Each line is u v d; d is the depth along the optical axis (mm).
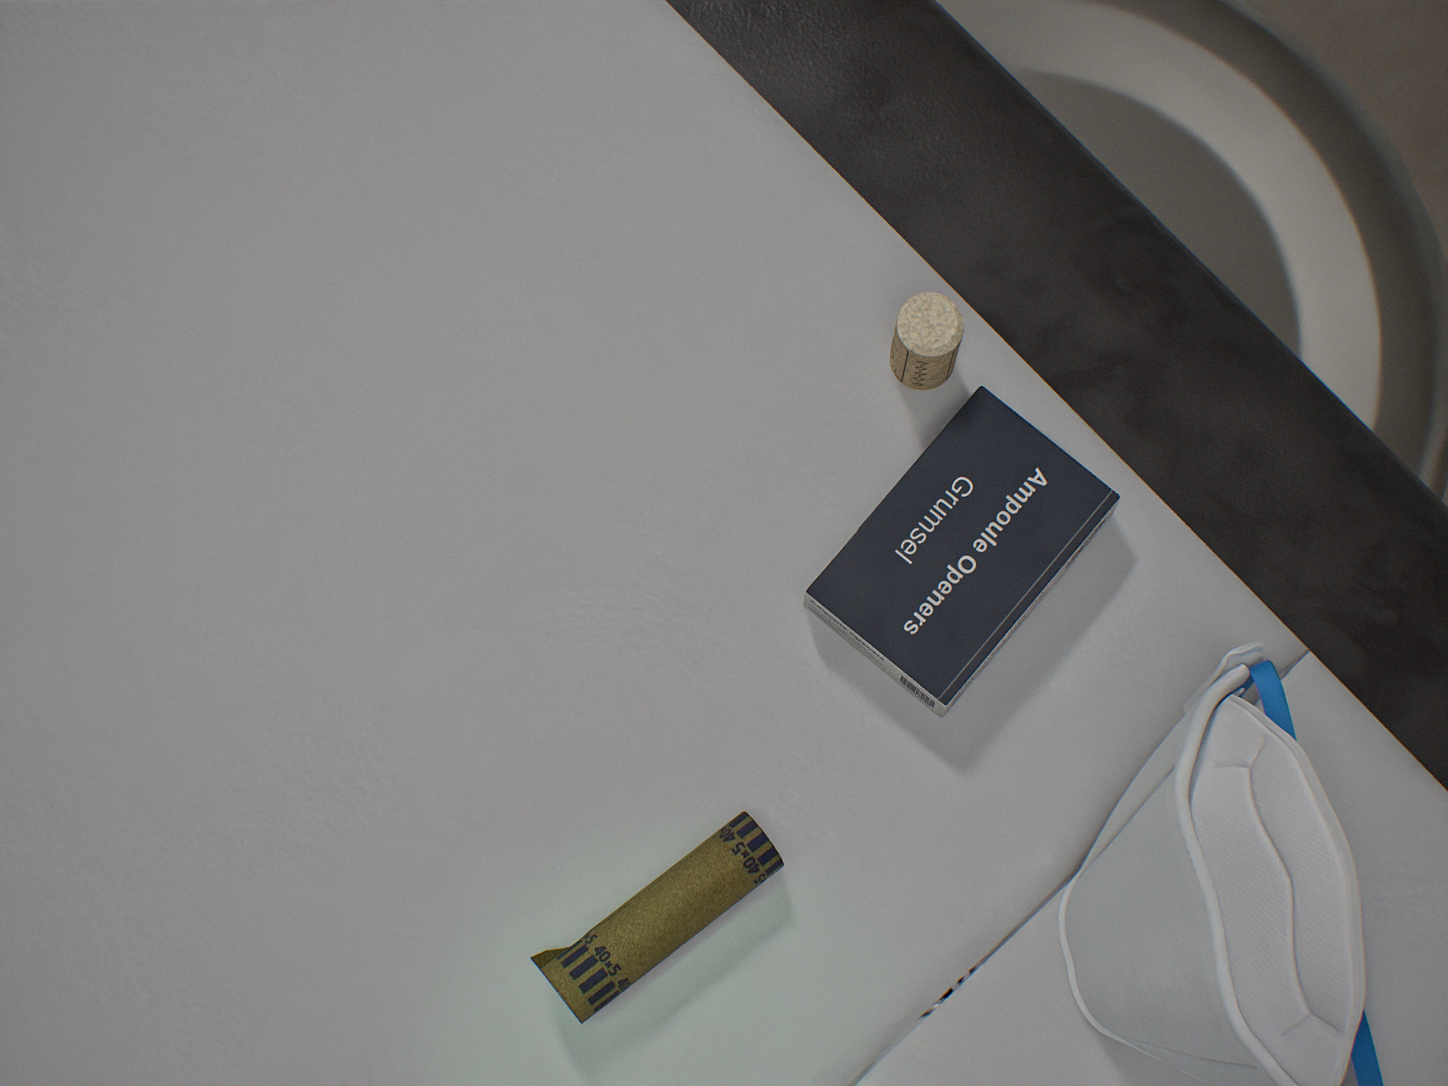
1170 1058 1020
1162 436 1102
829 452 1096
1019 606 1062
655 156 1122
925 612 1061
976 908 1059
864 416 1100
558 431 1097
